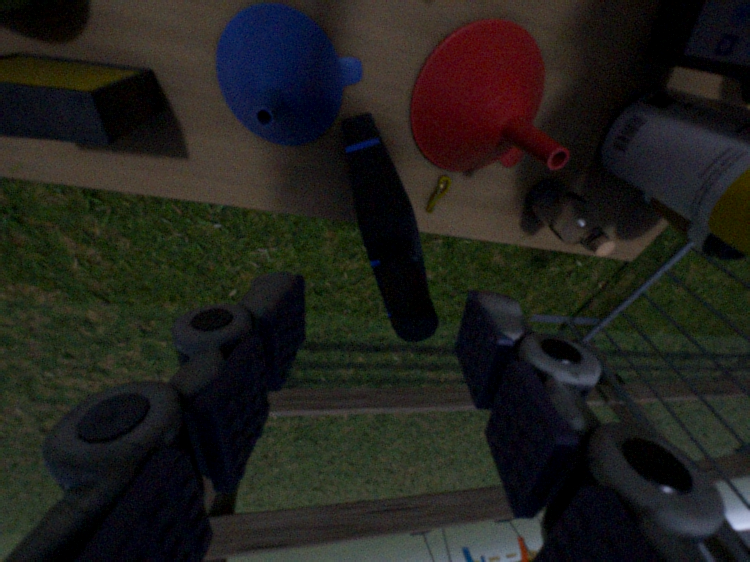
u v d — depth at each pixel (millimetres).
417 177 295
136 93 193
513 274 1296
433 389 1219
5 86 146
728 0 183
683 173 221
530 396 51
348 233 1044
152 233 935
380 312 1354
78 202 848
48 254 945
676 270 1405
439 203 319
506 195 322
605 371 1351
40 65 183
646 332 1812
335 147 266
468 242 1122
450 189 309
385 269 121
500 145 216
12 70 167
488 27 211
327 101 223
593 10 220
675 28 217
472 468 3490
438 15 212
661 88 260
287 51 189
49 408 1522
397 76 235
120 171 255
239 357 53
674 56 222
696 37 205
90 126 163
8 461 1882
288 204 297
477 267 1239
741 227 192
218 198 284
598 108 271
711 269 1462
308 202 299
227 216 941
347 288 1224
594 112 273
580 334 1498
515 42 212
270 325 65
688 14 206
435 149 259
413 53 226
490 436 65
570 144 292
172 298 1140
